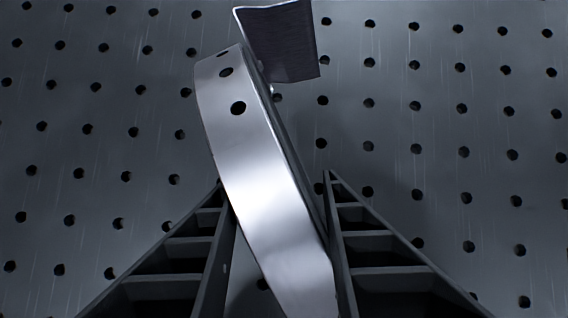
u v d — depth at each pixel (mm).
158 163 381
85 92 400
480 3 422
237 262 358
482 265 355
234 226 124
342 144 384
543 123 388
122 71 406
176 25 418
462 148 389
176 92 399
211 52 410
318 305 124
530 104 393
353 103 395
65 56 410
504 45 409
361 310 93
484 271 354
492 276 353
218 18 420
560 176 375
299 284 118
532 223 364
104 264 358
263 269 116
